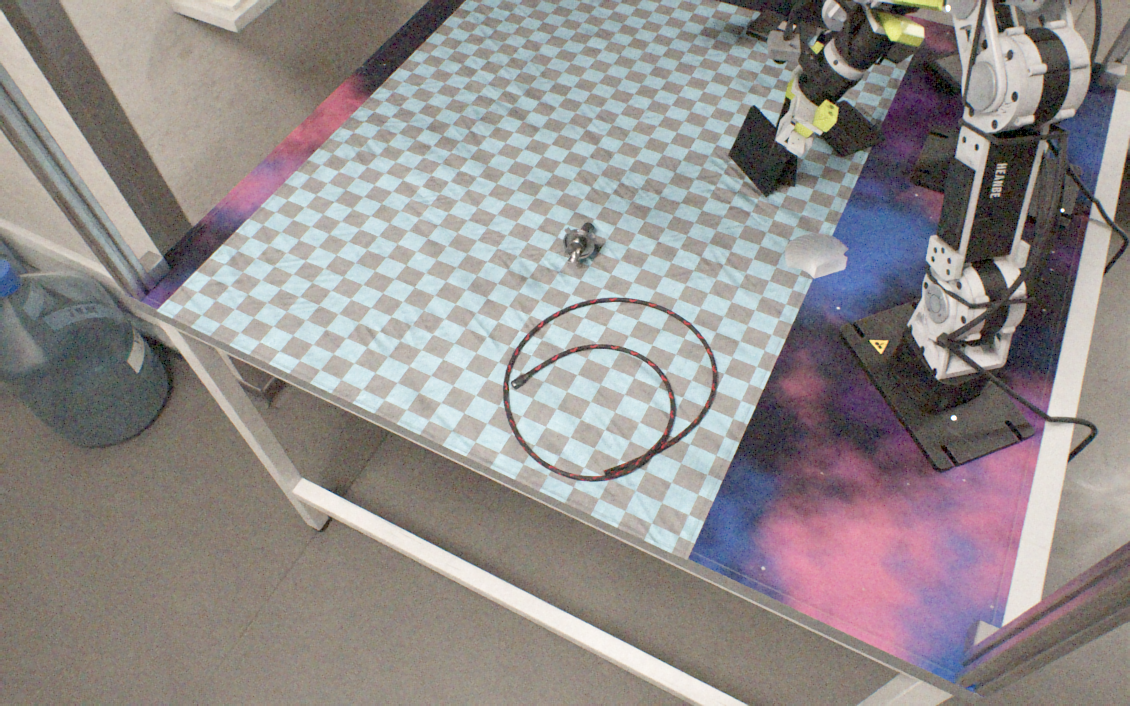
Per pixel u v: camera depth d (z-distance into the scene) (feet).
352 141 4.017
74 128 4.173
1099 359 6.383
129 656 5.220
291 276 3.529
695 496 2.912
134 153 4.293
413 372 3.235
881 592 2.709
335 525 5.705
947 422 3.031
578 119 4.081
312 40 5.188
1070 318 3.346
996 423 3.025
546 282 3.485
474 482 5.875
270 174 3.898
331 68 5.451
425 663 5.165
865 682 5.057
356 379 3.221
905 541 2.808
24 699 5.082
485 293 3.457
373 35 5.718
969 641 2.572
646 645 5.206
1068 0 2.306
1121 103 4.097
